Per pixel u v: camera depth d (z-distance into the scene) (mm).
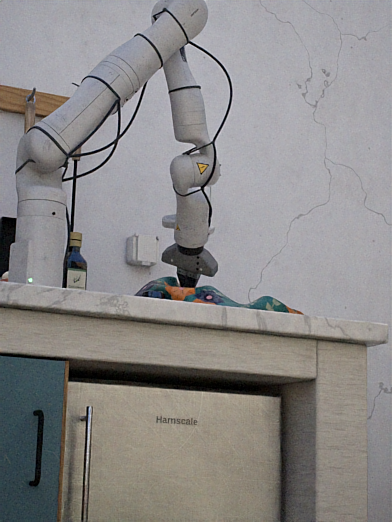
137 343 2120
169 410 2236
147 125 3028
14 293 2006
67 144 2158
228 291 3040
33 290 2022
